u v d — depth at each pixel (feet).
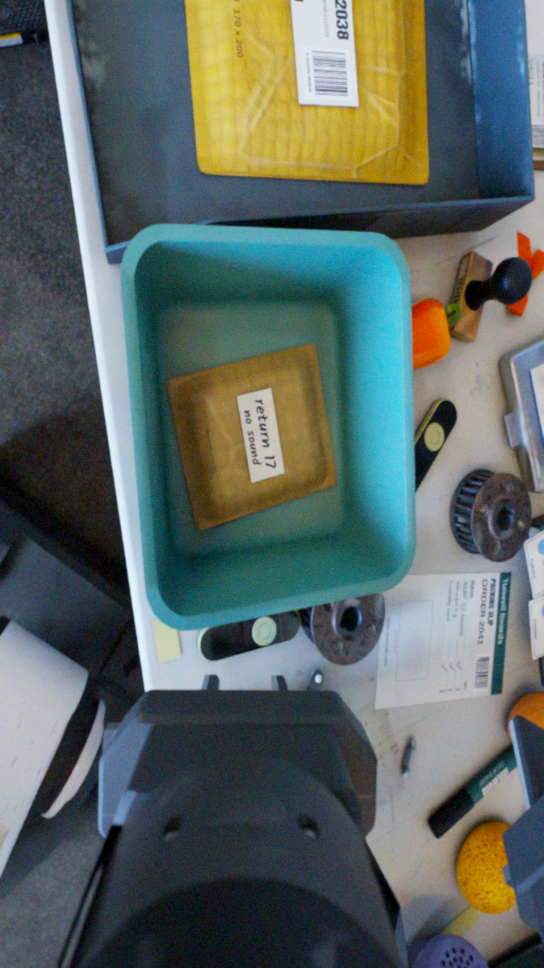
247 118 1.089
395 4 1.167
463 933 1.564
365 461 1.186
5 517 2.685
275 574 1.081
